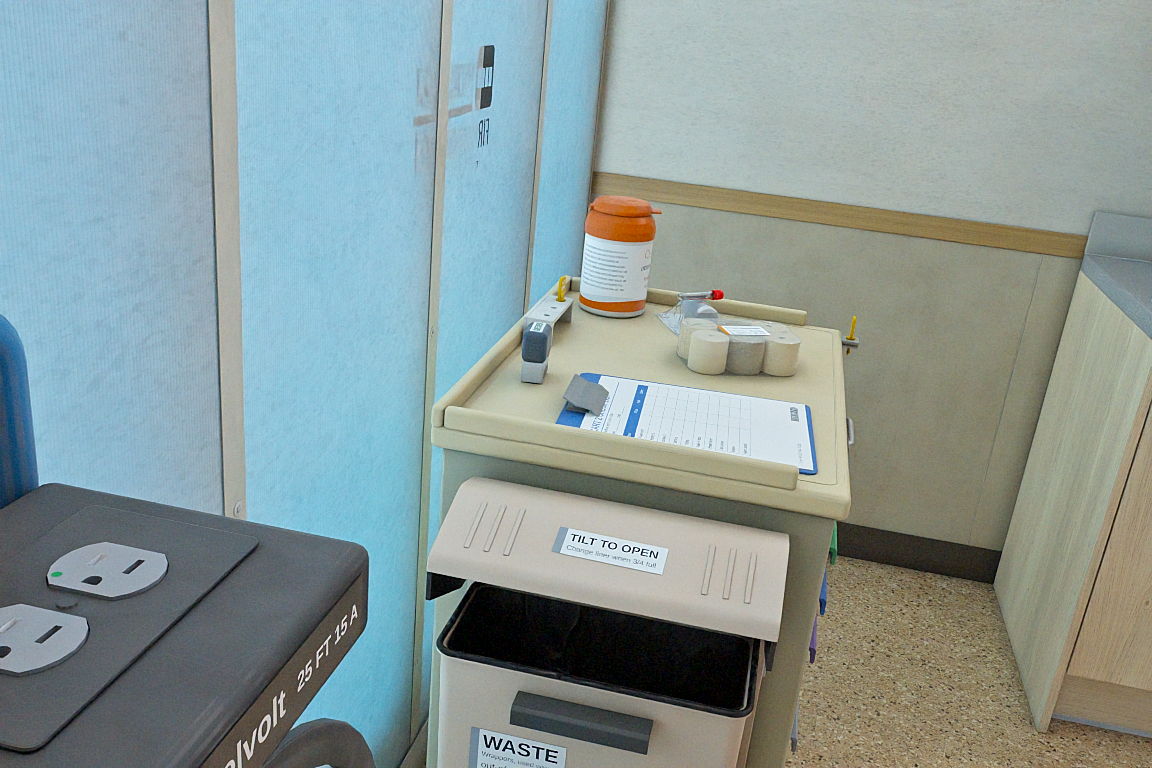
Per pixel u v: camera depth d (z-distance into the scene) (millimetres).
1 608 300
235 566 337
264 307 1061
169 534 349
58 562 325
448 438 1229
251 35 951
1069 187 2415
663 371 1484
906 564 2808
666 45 2501
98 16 747
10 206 694
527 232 2085
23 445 372
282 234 1073
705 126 2544
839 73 2439
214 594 322
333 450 1300
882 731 2154
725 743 1093
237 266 990
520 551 1101
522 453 1214
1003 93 2378
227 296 981
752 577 1078
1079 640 2114
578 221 2575
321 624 326
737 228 2609
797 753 2064
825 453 1261
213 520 365
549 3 1951
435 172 1490
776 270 2623
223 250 960
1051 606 2248
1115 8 2274
